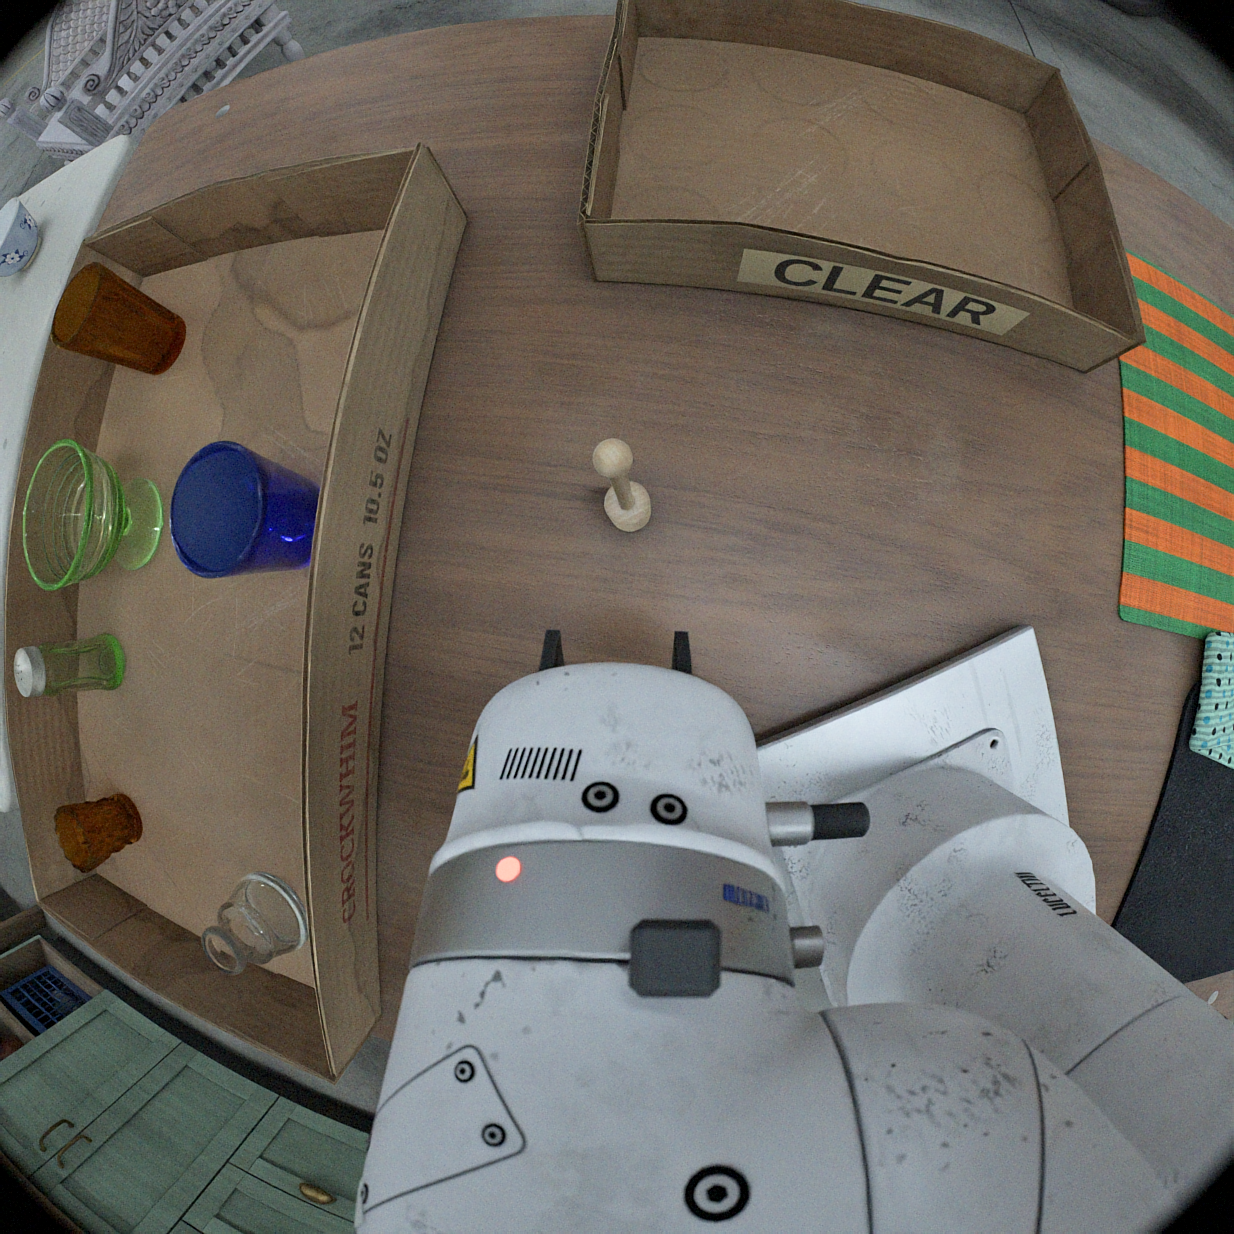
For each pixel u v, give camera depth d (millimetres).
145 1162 604
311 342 282
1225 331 228
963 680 247
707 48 255
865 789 249
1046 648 257
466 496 281
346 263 279
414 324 250
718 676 273
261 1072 1141
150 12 496
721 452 269
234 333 287
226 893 300
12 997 865
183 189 295
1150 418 242
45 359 232
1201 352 233
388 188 234
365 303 208
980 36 186
